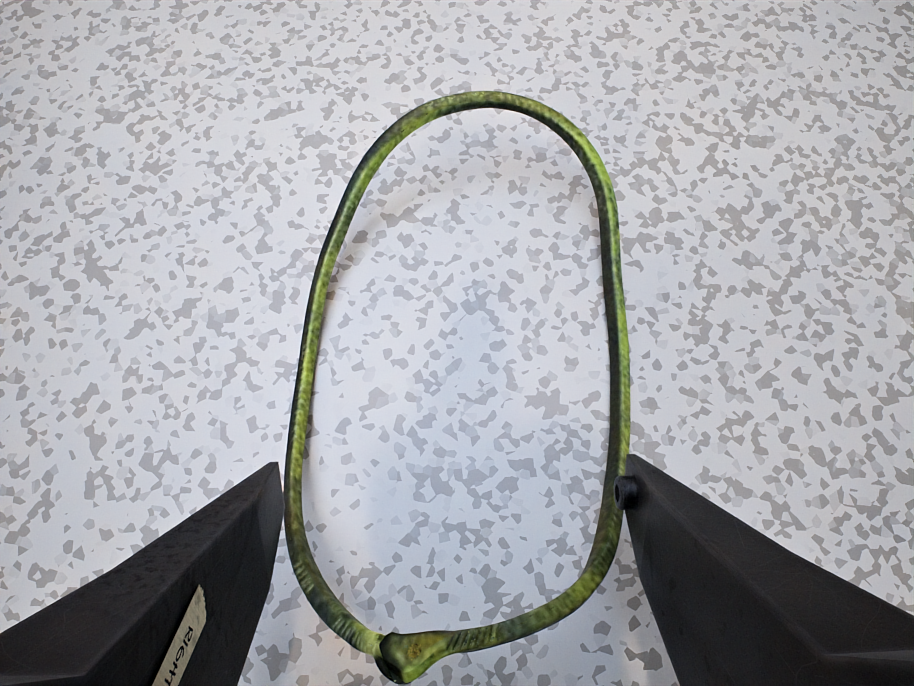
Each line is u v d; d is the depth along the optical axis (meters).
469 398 0.153
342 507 0.145
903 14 0.195
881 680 0.061
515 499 0.145
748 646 0.083
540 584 0.139
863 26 0.193
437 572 0.140
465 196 0.173
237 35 0.194
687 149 0.178
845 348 0.157
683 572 0.099
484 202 0.172
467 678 0.132
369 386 0.155
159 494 0.146
